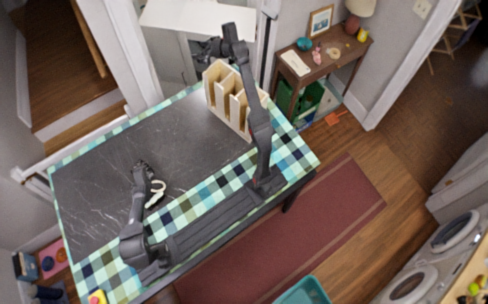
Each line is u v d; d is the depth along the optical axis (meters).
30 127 1.897
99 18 1.050
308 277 1.698
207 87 1.360
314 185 2.272
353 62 2.353
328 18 1.953
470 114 2.677
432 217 2.141
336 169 2.343
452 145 2.481
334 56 1.880
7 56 1.872
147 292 1.093
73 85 2.089
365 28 1.923
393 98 2.137
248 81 0.885
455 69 3.006
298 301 1.861
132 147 1.412
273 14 1.098
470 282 1.077
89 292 1.079
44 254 1.969
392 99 2.141
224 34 0.902
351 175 2.320
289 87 2.323
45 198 1.713
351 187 2.268
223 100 1.323
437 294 1.160
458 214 1.881
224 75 1.400
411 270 1.747
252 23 2.073
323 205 2.194
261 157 0.981
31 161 1.723
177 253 1.124
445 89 2.835
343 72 2.530
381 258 1.996
